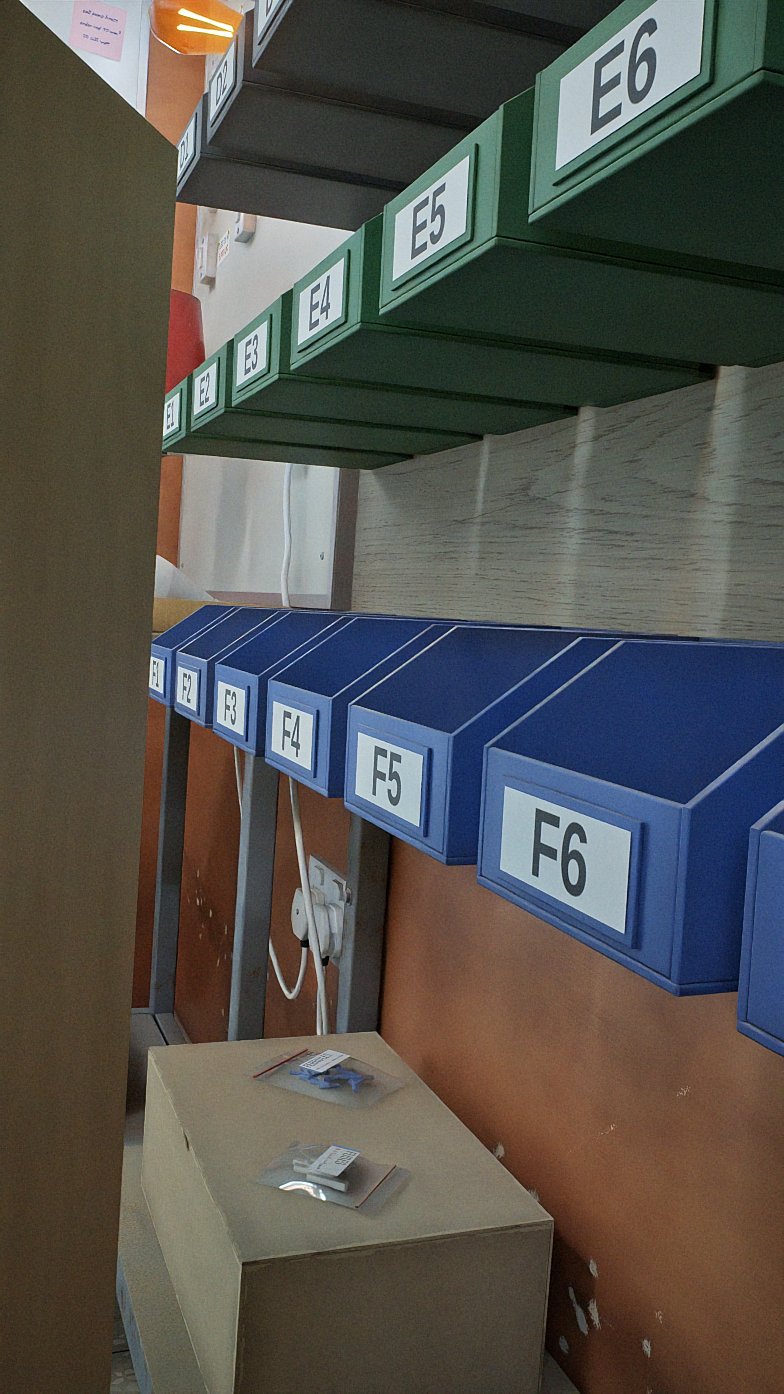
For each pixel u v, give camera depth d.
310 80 0.692
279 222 1.316
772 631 0.499
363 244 0.476
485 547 0.770
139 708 0.315
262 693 0.607
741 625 0.519
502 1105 0.815
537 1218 0.676
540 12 0.600
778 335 0.455
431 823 0.387
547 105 0.329
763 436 0.510
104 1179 0.318
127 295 0.290
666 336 0.465
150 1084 0.879
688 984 0.257
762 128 0.265
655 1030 0.647
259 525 1.345
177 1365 0.692
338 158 0.811
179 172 0.885
